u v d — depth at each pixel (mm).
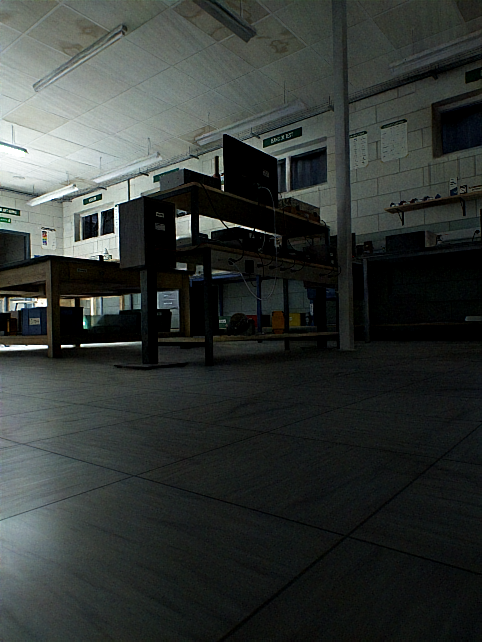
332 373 1844
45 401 1278
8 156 7136
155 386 1556
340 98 3392
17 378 1932
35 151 6963
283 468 627
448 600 321
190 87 5215
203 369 2153
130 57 4615
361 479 575
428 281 5030
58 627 301
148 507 501
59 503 518
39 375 2043
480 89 4708
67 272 3476
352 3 3912
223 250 2464
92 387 1568
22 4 3832
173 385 1572
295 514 473
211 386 1522
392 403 1118
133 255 2289
